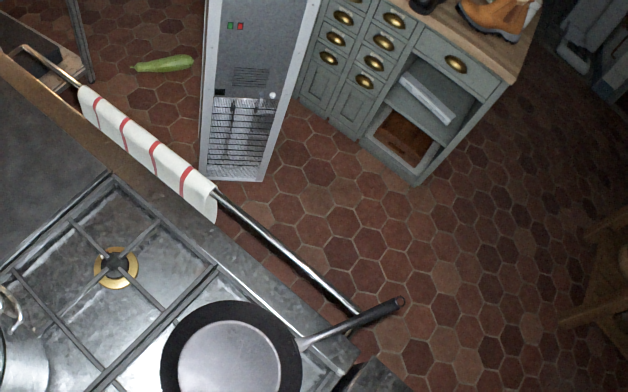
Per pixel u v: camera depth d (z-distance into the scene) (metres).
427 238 1.788
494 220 1.817
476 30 1.131
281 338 0.733
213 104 1.561
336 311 1.668
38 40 2.032
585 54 2.265
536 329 1.572
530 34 1.160
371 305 1.671
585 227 1.782
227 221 1.849
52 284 0.851
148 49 2.314
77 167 0.921
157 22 2.419
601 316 1.300
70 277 0.856
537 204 1.849
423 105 1.601
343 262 1.754
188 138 2.038
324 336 0.694
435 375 1.531
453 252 1.754
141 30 2.390
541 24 2.586
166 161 0.970
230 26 1.107
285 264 1.760
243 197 1.896
